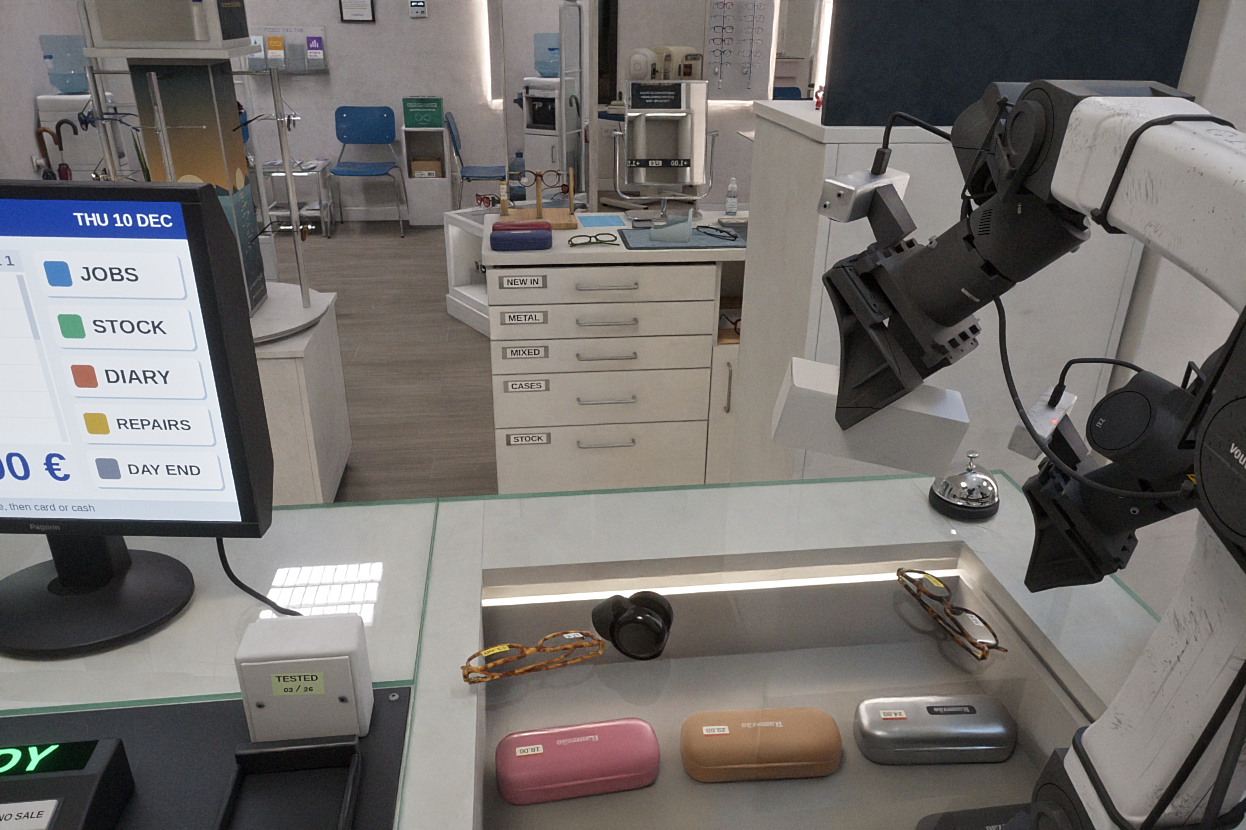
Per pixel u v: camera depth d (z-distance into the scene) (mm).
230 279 780
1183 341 1246
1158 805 412
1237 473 344
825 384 675
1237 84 1103
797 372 682
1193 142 404
